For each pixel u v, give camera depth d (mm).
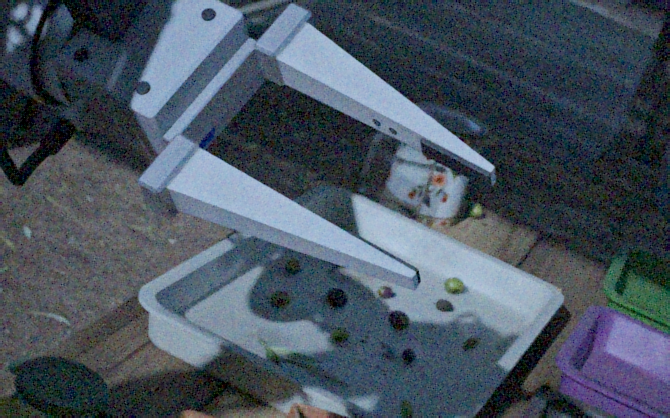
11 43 584
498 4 7455
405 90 5382
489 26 6888
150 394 1177
